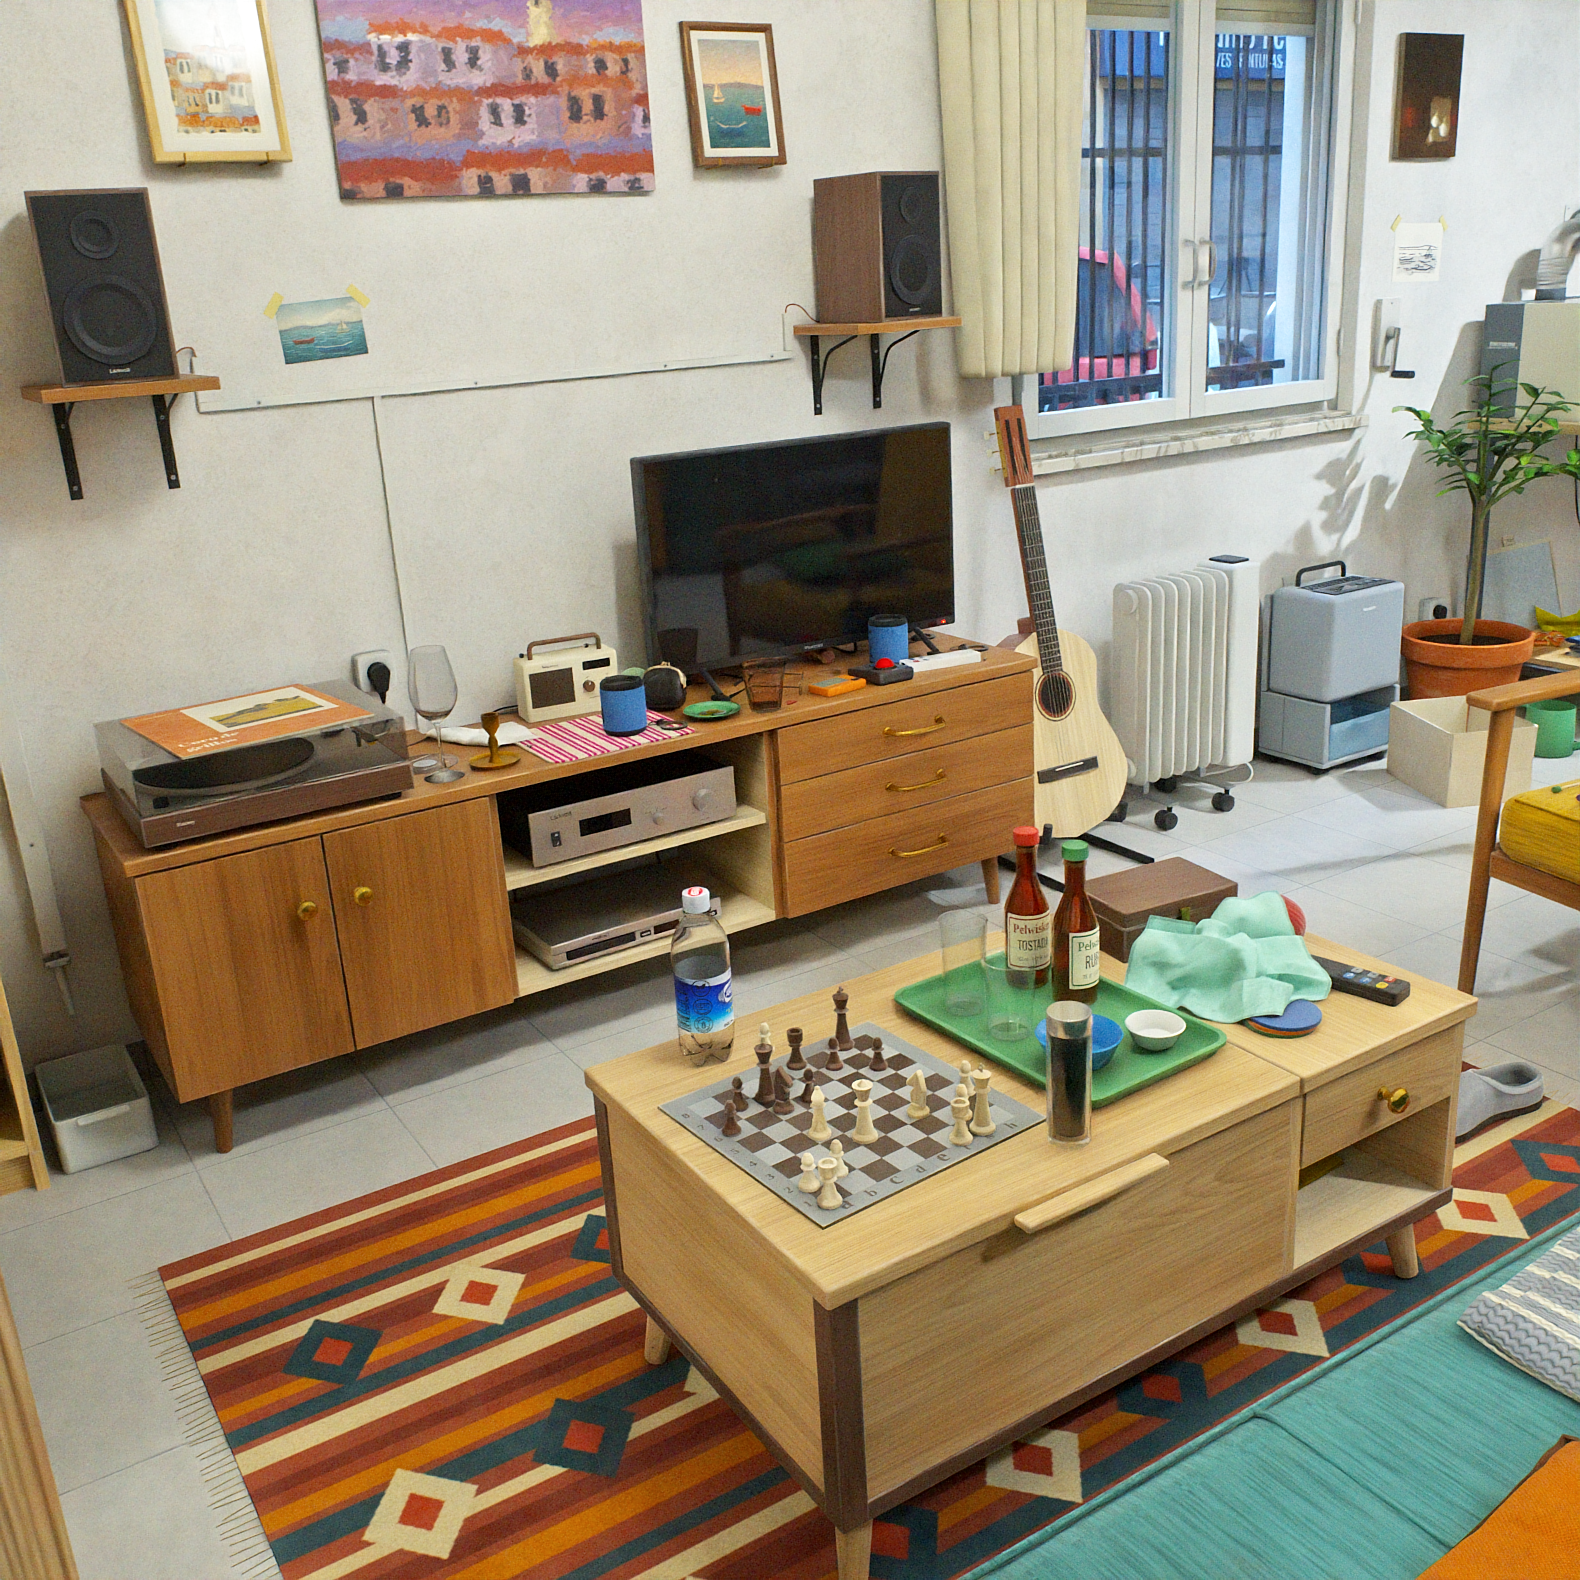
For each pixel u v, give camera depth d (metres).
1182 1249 1.771
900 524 3.236
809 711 2.954
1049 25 3.140
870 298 3.056
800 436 3.289
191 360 2.608
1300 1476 1.209
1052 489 3.698
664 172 2.986
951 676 3.123
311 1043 2.572
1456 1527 1.154
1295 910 2.102
